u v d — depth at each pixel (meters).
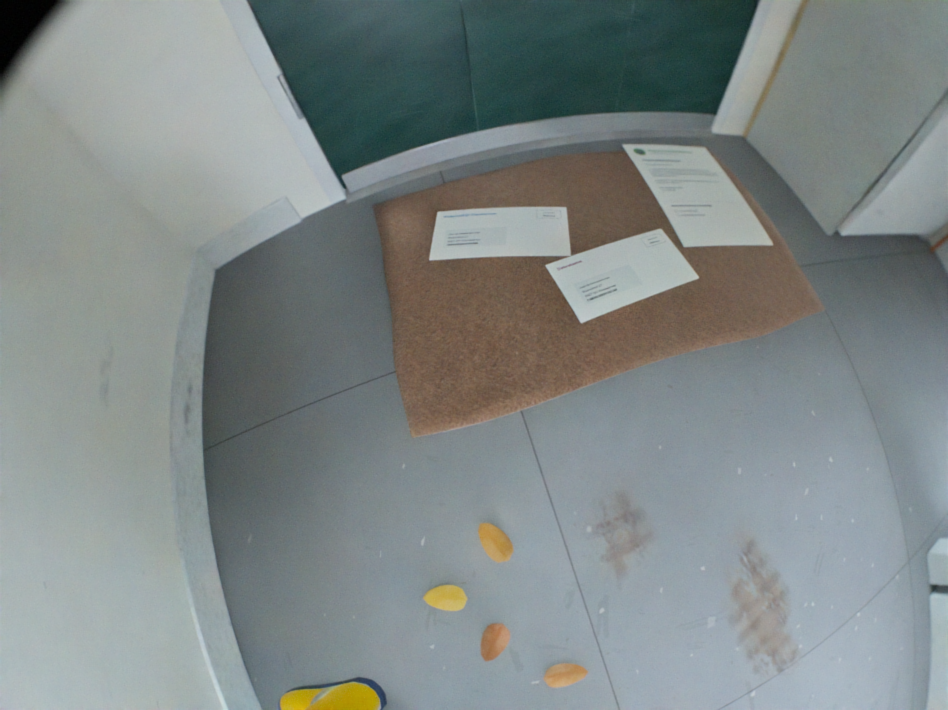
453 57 0.368
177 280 0.438
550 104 0.501
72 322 0.206
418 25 0.297
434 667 0.374
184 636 0.291
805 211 0.546
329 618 0.390
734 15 0.295
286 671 0.368
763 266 0.497
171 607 0.291
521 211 0.524
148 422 0.346
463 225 0.520
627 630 0.380
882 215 0.426
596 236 0.511
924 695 0.275
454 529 0.418
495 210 0.526
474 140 0.538
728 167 0.573
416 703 0.361
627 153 0.569
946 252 0.501
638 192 0.538
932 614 0.322
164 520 0.336
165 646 0.251
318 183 0.508
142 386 0.343
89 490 0.217
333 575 0.405
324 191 0.531
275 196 0.486
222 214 0.454
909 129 0.217
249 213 0.488
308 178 0.487
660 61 0.421
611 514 0.416
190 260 0.475
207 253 0.500
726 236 0.509
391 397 0.461
